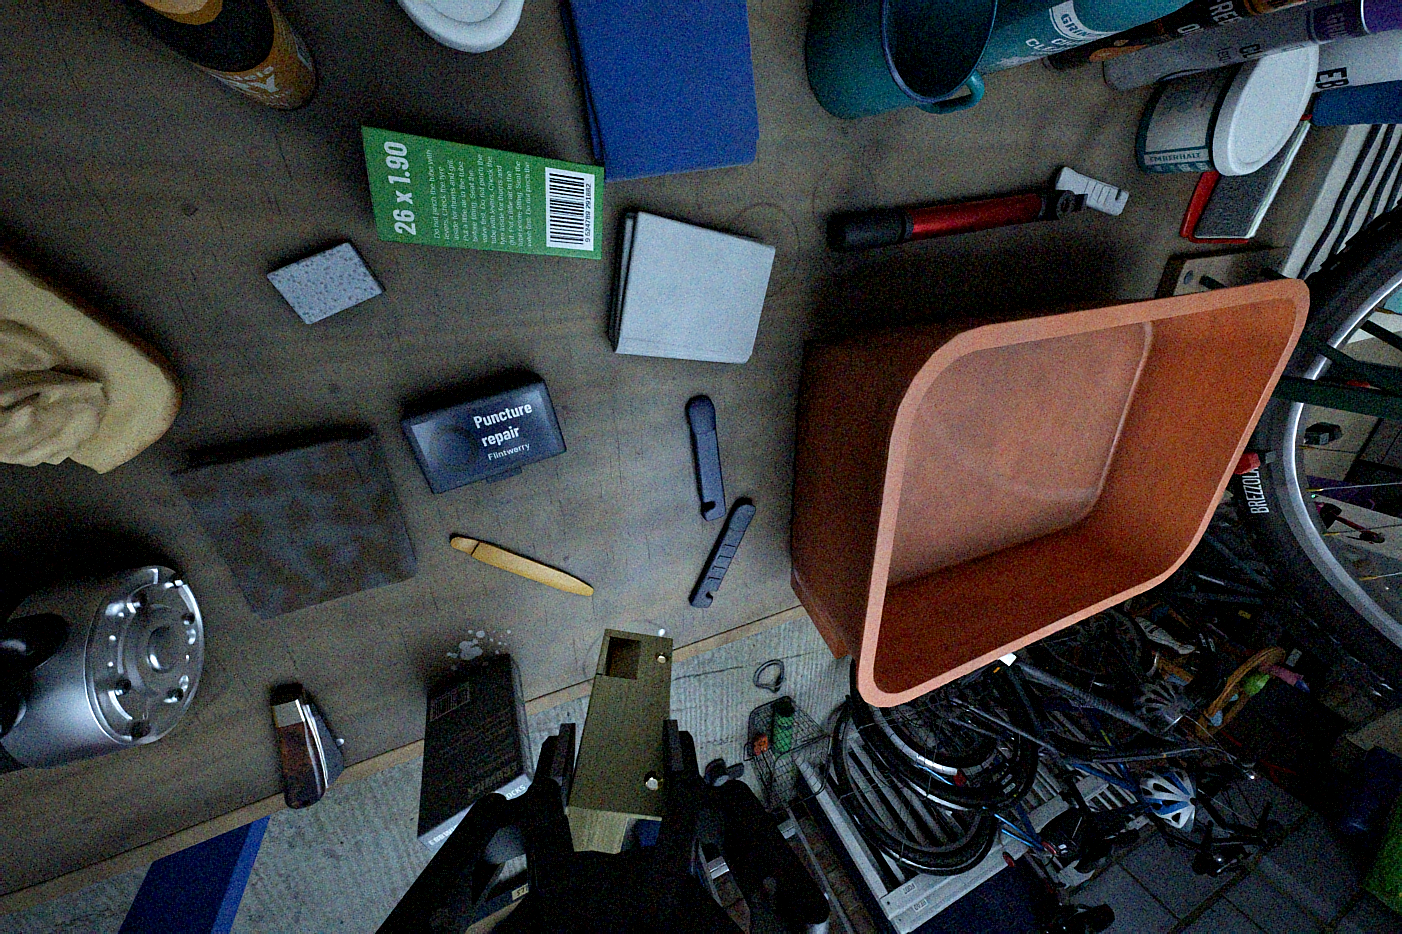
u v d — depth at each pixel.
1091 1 0.300
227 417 0.297
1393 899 1.883
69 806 0.343
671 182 0.347
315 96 0.263
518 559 0.401
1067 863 2.224
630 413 0.398
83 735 0.247
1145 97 0.492
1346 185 0.684
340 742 0.402
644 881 0.155
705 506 0.461
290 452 0.297
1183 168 0.497
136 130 0.245
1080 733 2.656
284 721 0.363
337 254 0.280
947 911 1.930
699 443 0.422
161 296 0.268
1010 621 0.505
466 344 0.333
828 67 0.336
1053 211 0.454
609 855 0.174
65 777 0.335
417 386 0.330
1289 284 0.435
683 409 0.415
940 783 1.799
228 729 0.364
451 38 0.242
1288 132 0.476
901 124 0.400
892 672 0.452
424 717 0.424
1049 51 0.353
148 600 0.284
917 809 2.130
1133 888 2.149
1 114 0.229
